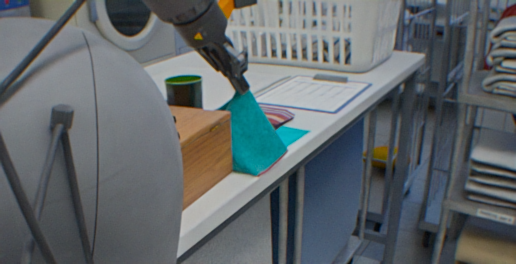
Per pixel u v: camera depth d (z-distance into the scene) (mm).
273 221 1559
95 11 2959
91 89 261
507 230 1684
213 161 811
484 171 1473
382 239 2107
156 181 300
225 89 1342
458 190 1627
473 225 1697
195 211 767
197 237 747
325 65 1478
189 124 779
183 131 753
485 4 1503
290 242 1566
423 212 2148
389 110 4050
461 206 1551
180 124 782
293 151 943
